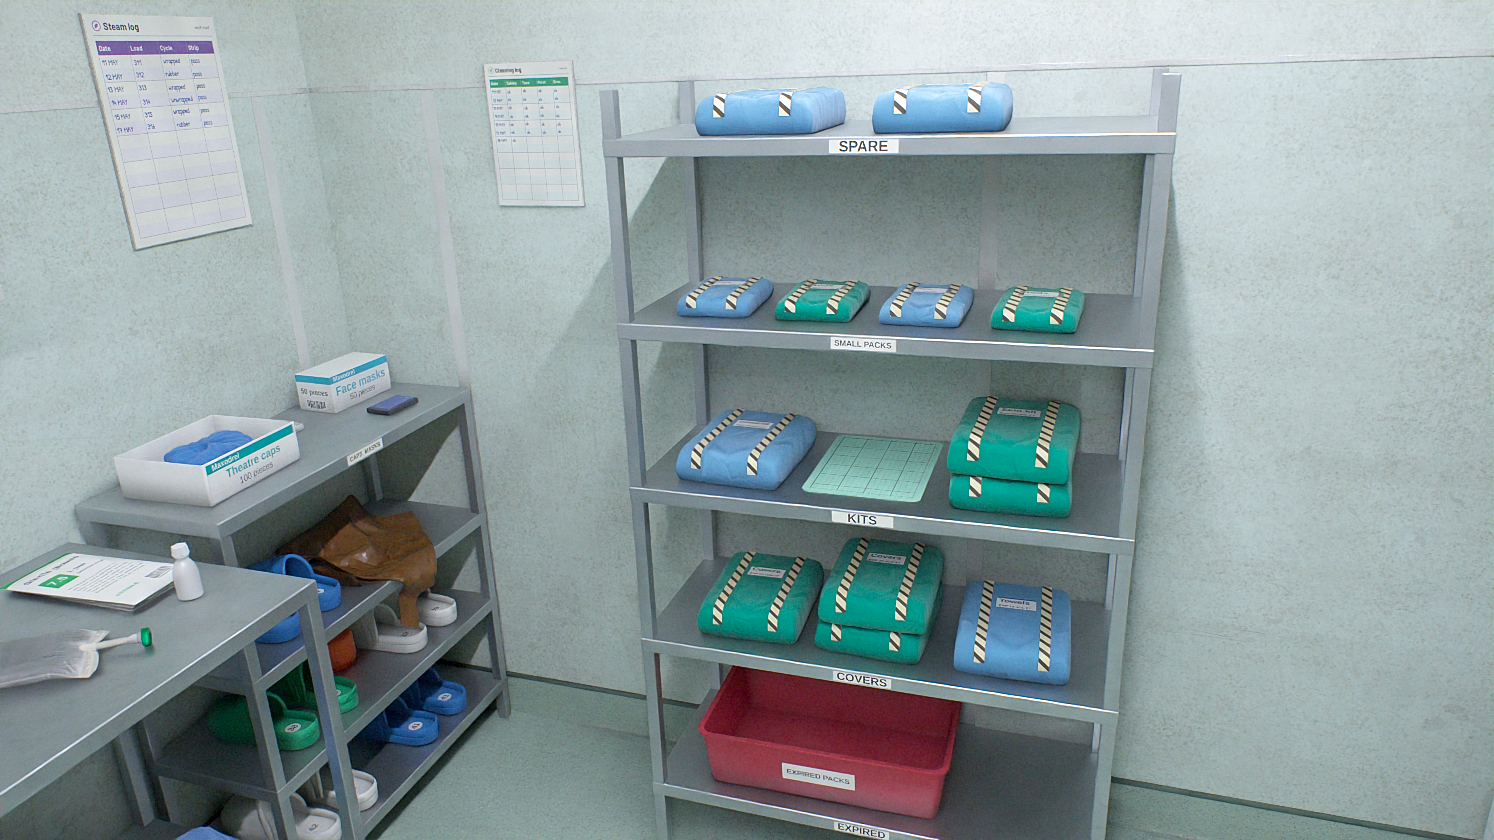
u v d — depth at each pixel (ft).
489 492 8.428
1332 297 5.956
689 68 6.744
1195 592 6.787
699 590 7.356
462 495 8.530
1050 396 6.675
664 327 5.979
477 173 7.502
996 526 5.715
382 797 7.508
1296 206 5.864
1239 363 6.236
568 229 7.411
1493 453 5.949
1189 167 5.976
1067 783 6.989
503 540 8.545
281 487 6.282
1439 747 6.600
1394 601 6.396
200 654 4.877
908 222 6.606
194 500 6.048
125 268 6.392
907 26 6.227
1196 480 6.547
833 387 7.145
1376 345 5.963
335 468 6.688
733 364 7.336
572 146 7.159
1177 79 4.719
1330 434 6.200
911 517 5.865
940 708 7.455
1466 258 5.678
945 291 5.999
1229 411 6.346
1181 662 6.976
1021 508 5.800
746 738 6.898
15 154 5.693
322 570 7.254
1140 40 5.849
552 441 8.060
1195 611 6.829
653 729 7.007
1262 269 6.027
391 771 7.781
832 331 5.710
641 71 6.856
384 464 8.695
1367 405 6.082
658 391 7.606
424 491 8.649
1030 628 6.323
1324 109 5.666
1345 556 6.403
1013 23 6.033
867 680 6.315
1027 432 5.876
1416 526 6.212
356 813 6.028
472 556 8.711
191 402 6.939
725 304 6.075
